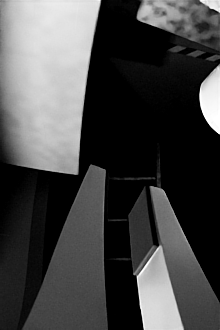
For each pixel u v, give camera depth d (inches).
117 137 70.63
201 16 25.16
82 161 75.14
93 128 66.49
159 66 57.53
